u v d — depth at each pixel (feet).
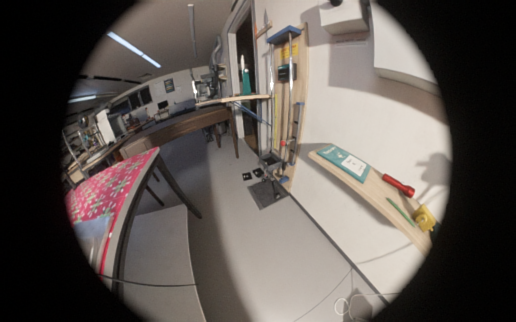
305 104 1.719
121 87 4.887
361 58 0.597
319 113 1.564
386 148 0.734
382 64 0.322
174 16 1.489
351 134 1.164
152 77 7.466
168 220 1.839
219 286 1.258
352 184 0.816
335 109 1.271
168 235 1.542
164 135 2.405
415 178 0.393
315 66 1.228
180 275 0.950
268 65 2.194
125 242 0.340
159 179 4.060
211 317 0.620
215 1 1.446
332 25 0.497
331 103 1.292
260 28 1.641
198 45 5.058
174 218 1.910
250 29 4.155
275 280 1.388
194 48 5.220
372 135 0.878
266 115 3.170
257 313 0.790
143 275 0.657
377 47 0.268
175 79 9.790
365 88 0.752
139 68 4.182
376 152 0.873
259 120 3.485
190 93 11.833
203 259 1.738
